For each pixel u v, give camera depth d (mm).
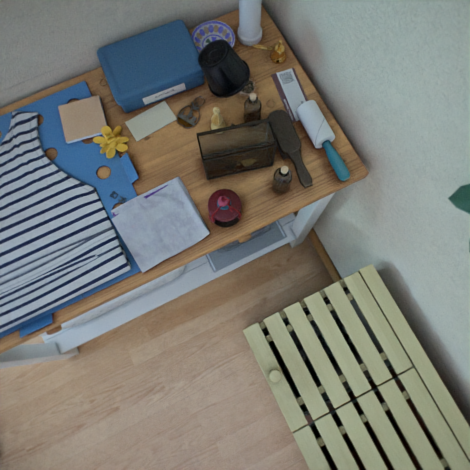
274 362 983
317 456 927
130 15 925
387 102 756
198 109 956
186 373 1556
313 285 1635
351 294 1030
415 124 708
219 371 1555
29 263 854
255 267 1659
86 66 1001
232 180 907
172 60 918
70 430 1510
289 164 915
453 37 547
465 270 767
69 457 1486
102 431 1507
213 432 1499
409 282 1017
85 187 901
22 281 842
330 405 1073
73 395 1542
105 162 921
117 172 914
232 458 1475
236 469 1465
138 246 863
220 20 1022
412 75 658
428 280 920
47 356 1328
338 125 939
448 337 955
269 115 911
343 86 882
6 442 1503
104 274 824
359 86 821
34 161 919
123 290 847
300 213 1303
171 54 922
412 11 595
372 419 945
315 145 899
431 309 971
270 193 897
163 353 1577
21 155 924
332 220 1352
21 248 866
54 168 913
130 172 906
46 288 815
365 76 785
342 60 837
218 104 959
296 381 971
